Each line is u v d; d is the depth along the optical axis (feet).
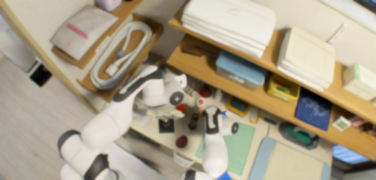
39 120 6.692
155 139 4.170
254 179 3.836
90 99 3.826
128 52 3.663
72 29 2.231
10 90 7.093
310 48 2.326
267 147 4.169
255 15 2.390
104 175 2.001
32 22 1.921
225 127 3.426
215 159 2.376
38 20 1.991
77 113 7.004
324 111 3.063
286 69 2.339
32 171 5.794
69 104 7.130
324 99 3.180
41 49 2.189
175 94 2.740
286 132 4.352
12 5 1.586
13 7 1.607
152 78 2.641
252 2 2.523
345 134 2.963
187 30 2.596
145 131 4.230
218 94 4.401
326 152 4.231
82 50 2.203
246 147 4.212
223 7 2.394
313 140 4.082
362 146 2.871
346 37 2.274
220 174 2.366
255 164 3.984
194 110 4.542
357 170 5.881
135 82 2.495
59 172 5.943
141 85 2.507
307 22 2.434
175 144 4.045
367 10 2.073
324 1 2.043
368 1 2.027
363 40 2.155
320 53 2.306
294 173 3.905
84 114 7.017
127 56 3.538
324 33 2.420
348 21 2.091
